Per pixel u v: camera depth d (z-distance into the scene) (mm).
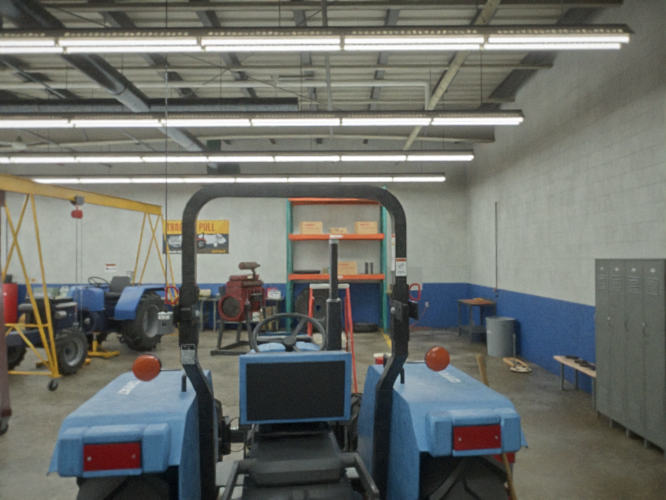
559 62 7653
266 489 1937
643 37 5546
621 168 5985
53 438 5108
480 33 4169
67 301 8579
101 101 7291
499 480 1906
